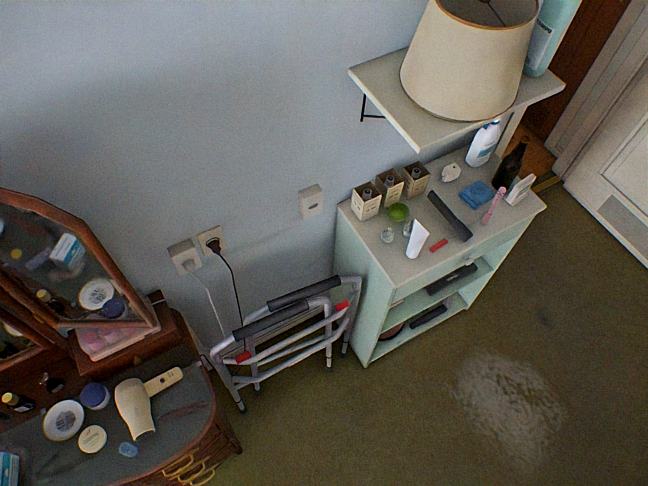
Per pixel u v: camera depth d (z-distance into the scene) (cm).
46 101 83.6
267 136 119.6
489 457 203.7
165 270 141.8
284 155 128.9
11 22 71.5
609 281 250.7
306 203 146.5
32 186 95.5
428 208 160.6
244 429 206.6
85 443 129.5
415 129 105.1
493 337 232.3
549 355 228.4
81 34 77.9
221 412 166.3
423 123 106.1
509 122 181.2
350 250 169.6
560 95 275.3
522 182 156.2
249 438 204.8
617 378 223.5
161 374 138.6
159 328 136.9
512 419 212.2
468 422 211.0
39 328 121.7
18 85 79.0
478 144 161.8
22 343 125.6
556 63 268.7
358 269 170.6
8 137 85.1
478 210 160.9
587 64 252.4
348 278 152.9
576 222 270.1
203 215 130.9
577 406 216.2
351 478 197.8
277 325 223.0
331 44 107.1
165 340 141.6
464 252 158.2
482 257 205.9
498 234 162.5
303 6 95.6
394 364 223.7
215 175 120.9
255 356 152.4
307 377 219.3
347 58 113.0
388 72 114.8
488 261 203.7
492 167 171.1
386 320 189.2
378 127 141.3
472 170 170.1
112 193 107.8
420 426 209.5
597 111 246.5
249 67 100.4
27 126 85.3
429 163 171.2
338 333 180.5
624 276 252.5
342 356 223.3
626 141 233.7
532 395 218.1
